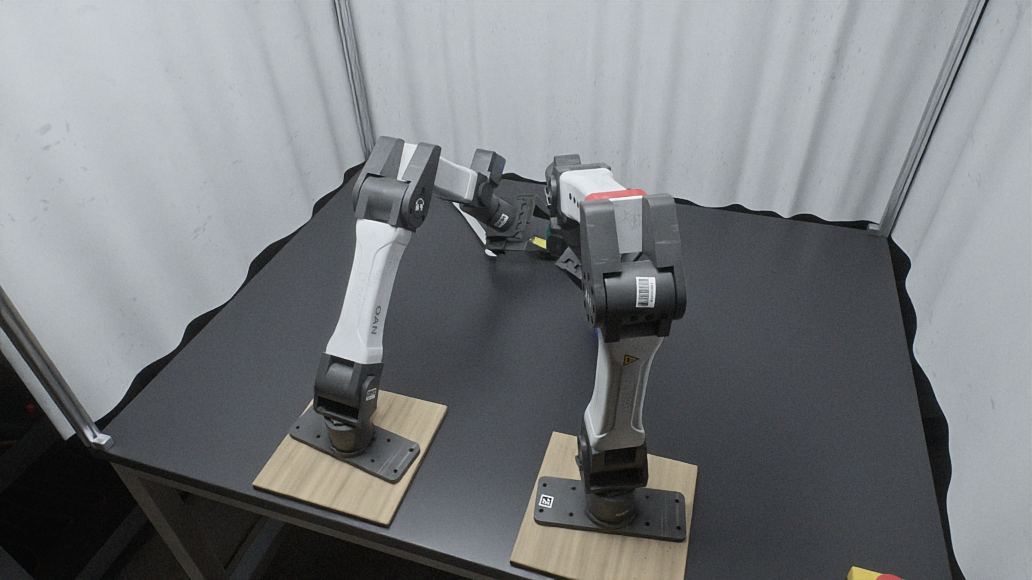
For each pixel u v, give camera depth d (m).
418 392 1.079
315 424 1.007
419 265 1.343
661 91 1.357
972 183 1.048
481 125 1.537
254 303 1.264
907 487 0.919
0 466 1.236
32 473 1.737
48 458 1.773
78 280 0.985
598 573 0.825
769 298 1.235
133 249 1.060
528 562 0.839
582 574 0.825
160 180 1.074
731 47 1.260
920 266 1.196
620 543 0.855
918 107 1.247
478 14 1.375
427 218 1.475
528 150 1.549
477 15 1.377
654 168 1.466
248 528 1.748
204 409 1.063
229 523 1.760
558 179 0.832
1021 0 1.005
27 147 0.867
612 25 1.318
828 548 0.854
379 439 0.982
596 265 0.626
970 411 0.922
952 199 1.105
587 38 1.340
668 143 1.432
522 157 1.570
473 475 0.953
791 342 1.144
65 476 1.727
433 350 1.153
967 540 0.818
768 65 1.281
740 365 1.106
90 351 1.014
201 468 0.976
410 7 1.413
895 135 1.295
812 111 1.287
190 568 1.251
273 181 1.353
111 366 1.061
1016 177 0.875
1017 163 0.875
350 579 1.632
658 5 1.264
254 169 1.308
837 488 0.921
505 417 1.034
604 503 0.832
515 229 1.265
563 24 1.356
